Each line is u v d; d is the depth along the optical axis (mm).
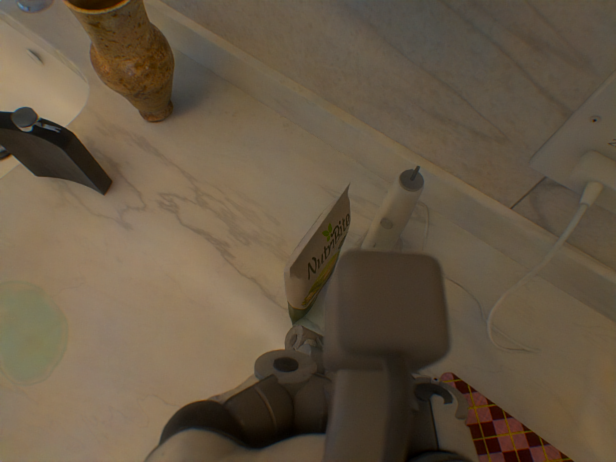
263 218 476
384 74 390
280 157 511
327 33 396
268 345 416
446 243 465
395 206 301
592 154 300
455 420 142
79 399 393
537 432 386
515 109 330
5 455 373
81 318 425
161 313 428
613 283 387
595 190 291
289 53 455
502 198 415
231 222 473
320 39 408
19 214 474
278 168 504
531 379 406
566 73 284
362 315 61
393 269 65
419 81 369
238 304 433
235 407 122
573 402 397
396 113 419
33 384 398
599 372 409
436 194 455
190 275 446
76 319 425
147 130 526
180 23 524
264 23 444
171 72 464
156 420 386
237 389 136
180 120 533
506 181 394
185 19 525
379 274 64
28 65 731
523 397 399
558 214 385
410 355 60
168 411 390
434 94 370
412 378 167
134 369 405
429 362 61
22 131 405
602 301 415
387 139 451
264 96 528
